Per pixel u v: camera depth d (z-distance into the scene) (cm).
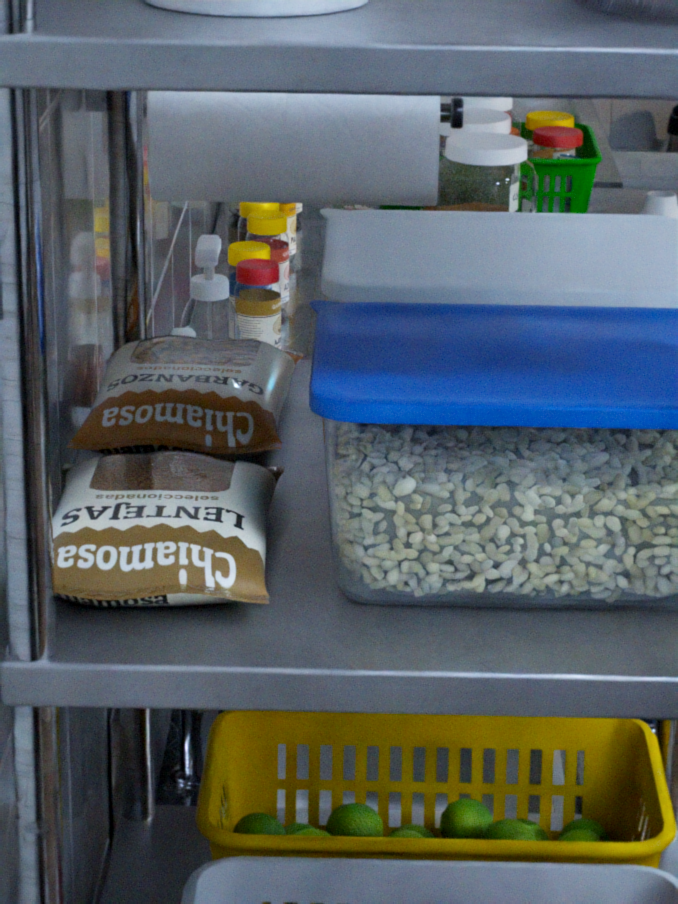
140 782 174.8
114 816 181.2
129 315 161.8
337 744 170.3
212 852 155.1
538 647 121.7
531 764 219.6
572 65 107.6
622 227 153.4
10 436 115.0
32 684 119.4
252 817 164.8
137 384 146.8
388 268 143.6
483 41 108.1
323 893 150.0
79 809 163.1
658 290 139.2
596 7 117.0
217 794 161.0
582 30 111.0
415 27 111.1
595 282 141.4
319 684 119.1
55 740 121.5
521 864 149.6
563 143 359.3
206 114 180.9
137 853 171.5
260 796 171.2
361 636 122.6
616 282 141.5
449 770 170.6
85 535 124.9
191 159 181.9
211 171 182.5
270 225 245.2
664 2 118.6
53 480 146.5
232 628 123.3
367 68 107.8
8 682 119.3
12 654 119.5
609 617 125.3
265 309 229.0
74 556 123.8
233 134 181.0
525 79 107.9
